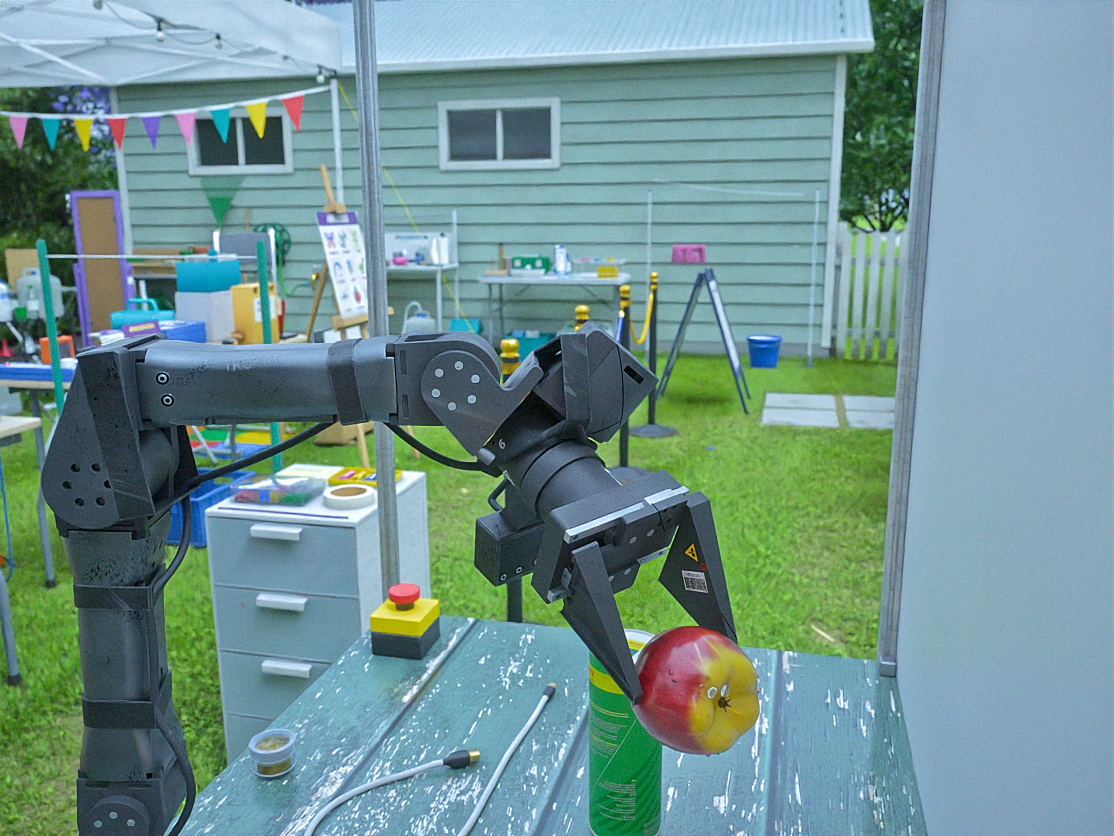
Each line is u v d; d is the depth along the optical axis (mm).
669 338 8067
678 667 566
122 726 678
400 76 8155
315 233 8657
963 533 746
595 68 7747
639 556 630
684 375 7185
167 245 9060
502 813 883
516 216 8167
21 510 4041
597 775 834
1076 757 438
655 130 7735
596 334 633
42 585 3278
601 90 7772
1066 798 451
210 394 630
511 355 2581
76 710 2454
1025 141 600
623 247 8005
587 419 631
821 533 3712
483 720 1044
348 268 4430
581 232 8062
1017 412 586
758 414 5810
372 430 5492
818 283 7675
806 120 7444
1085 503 443
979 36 782
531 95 7917
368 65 1155
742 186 7666
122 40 5818
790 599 3100
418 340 667
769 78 7444
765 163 7586
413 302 8067
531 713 1058
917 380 1070
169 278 4792
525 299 8303
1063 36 522
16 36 5924
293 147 8527
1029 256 575
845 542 3615
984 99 746
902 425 1092
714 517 3929
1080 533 449
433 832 857
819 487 4316
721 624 617
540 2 9080
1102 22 453
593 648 601
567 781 932
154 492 674
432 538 3719
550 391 639
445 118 8126
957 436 794
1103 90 446
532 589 3186
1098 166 448
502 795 911
